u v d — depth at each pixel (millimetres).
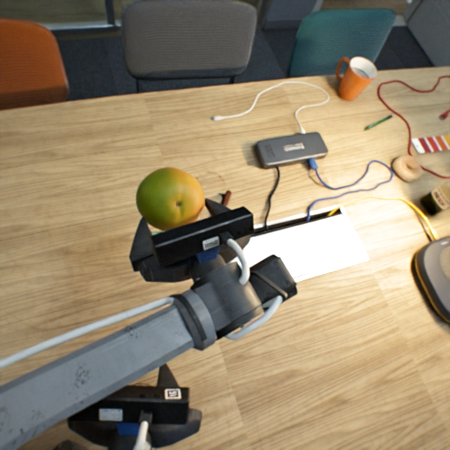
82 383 247
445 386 713
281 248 768
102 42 1893
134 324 284
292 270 751
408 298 782
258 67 2061
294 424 625
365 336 724
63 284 644
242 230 407
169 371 464
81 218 703
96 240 691
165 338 283
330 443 623
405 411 675
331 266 783
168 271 422
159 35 997
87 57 1827
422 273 788
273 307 344
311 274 756
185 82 1892
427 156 988
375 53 1297
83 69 1788
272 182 838
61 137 770
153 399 345
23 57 851
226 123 884
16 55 841
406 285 795
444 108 1101
